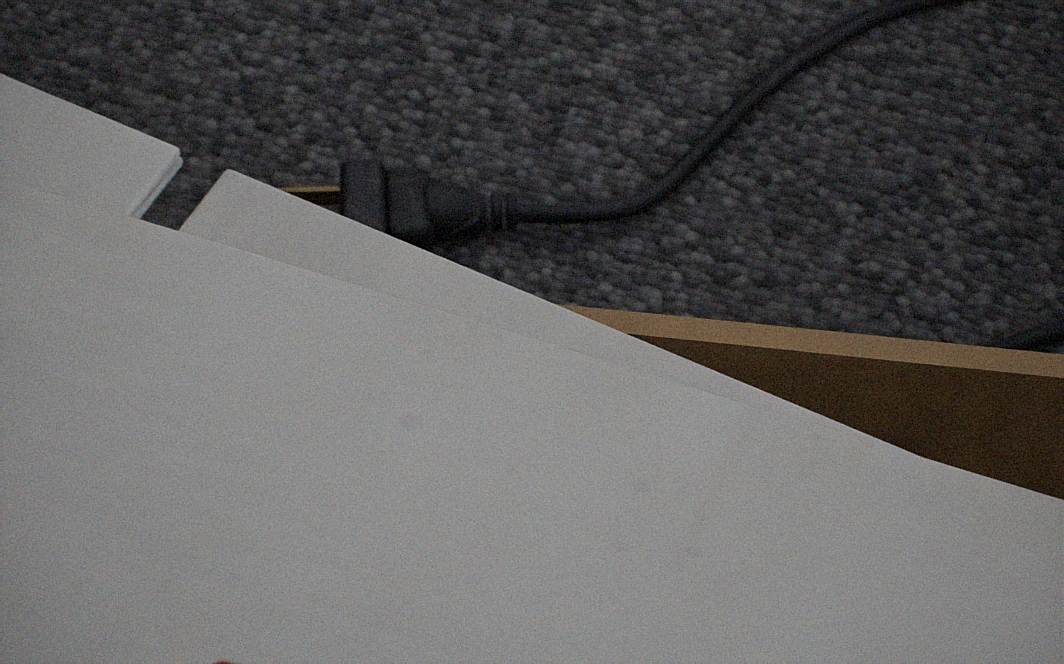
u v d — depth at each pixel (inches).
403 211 32.18
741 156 33.48
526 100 33.86
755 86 33.79
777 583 15.93
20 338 17.29
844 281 32.56
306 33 34.34
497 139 33.54
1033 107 33.97
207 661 15.99
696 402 16.61
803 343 17.55
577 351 16.92
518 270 32.54
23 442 16.88
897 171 33.41
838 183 33.30
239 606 16.16
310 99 33.80
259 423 16.81
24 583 16.36
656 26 34.51
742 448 16.42
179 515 16.52
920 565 15.91
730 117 33.53
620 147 33.52
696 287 32.47
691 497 16.28
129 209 17.79
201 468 16.67
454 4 34.63
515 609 15.99
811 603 15.84
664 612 15.89
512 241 32.76
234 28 34.36
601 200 33.10
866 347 17.55
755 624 15.80
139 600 16.24
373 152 33.40
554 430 16.60
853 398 17.83
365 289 17.26
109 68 33.99
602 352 16.90
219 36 34.29
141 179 17.90
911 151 33.58
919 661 15.59
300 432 16.75
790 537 16.08
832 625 15.76
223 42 34.24
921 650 15.63
